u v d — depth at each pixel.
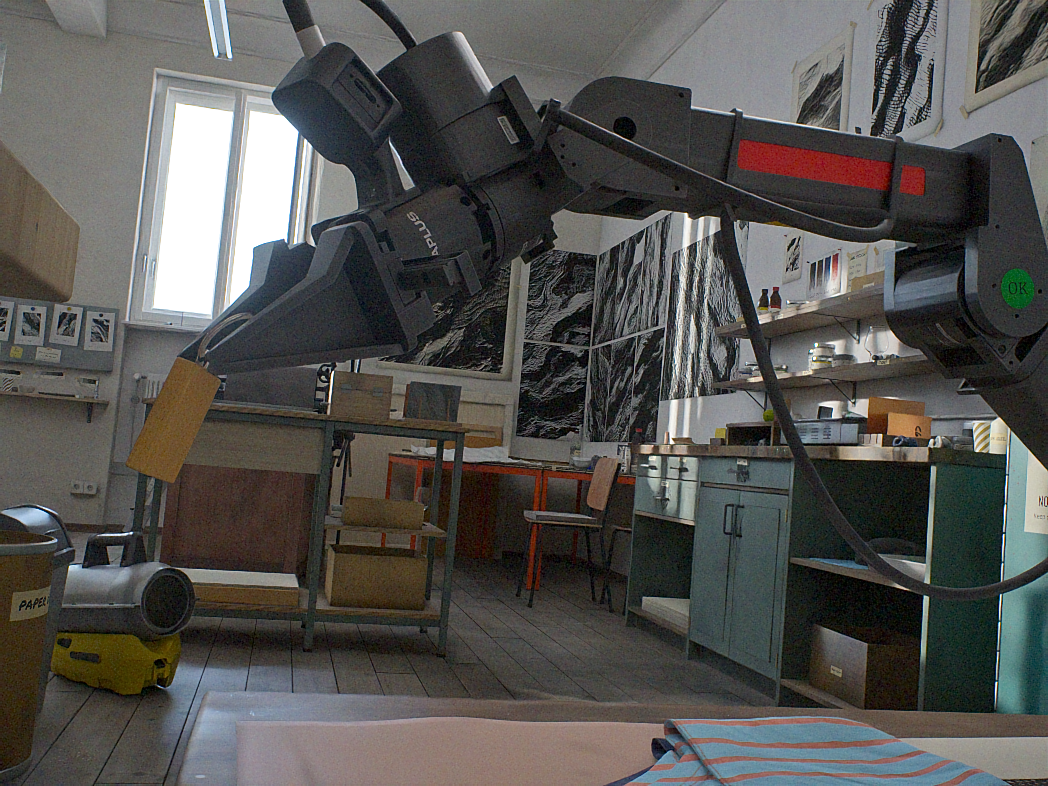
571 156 0.504
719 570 3.920
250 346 0.422
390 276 0.428
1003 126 3.476
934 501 2.684
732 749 0.461
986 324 0.570
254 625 4.093
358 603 3.772
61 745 2.358
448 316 7.774
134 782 2.152
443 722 0.524
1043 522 2.418
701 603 4.052
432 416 3.853
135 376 7.172
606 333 7.667
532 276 7.951
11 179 0.351
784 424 0.537
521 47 7.519
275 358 0.423
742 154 0.545
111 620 2.851
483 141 0.500
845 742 0.485
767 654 3.480
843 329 4.361
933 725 0.630
